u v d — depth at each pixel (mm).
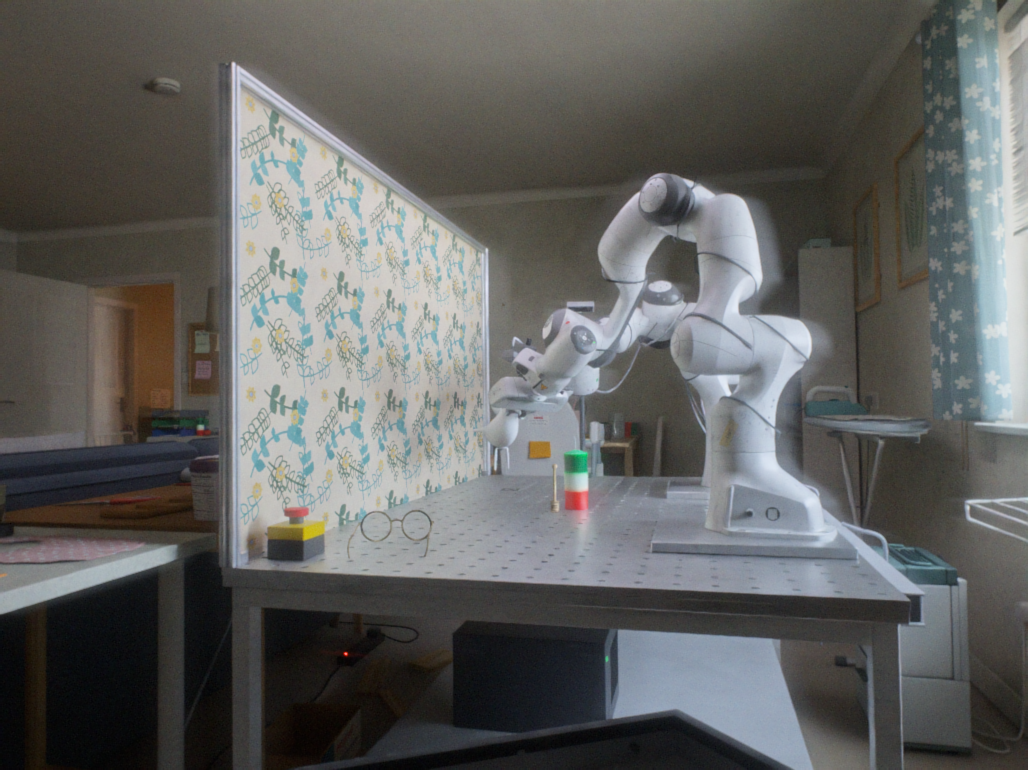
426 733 1585
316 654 2759
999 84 2057
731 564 1093
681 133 4128
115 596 1831
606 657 1558
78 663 1717
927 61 2290
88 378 6130
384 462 1711
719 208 1341
